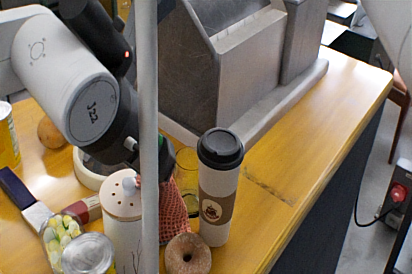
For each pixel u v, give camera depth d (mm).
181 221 738
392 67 2084
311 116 1057
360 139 1124
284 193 829
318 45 1209
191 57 835
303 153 935
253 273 677
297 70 1127
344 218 1363
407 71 231
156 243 494
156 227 482
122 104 429
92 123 369
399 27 229
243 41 855
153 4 357
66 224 668
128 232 591
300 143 963
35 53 360
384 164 2527
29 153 869
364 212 2195
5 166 793
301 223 840
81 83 337
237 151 626
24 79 373
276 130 997
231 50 825
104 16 386
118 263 625
